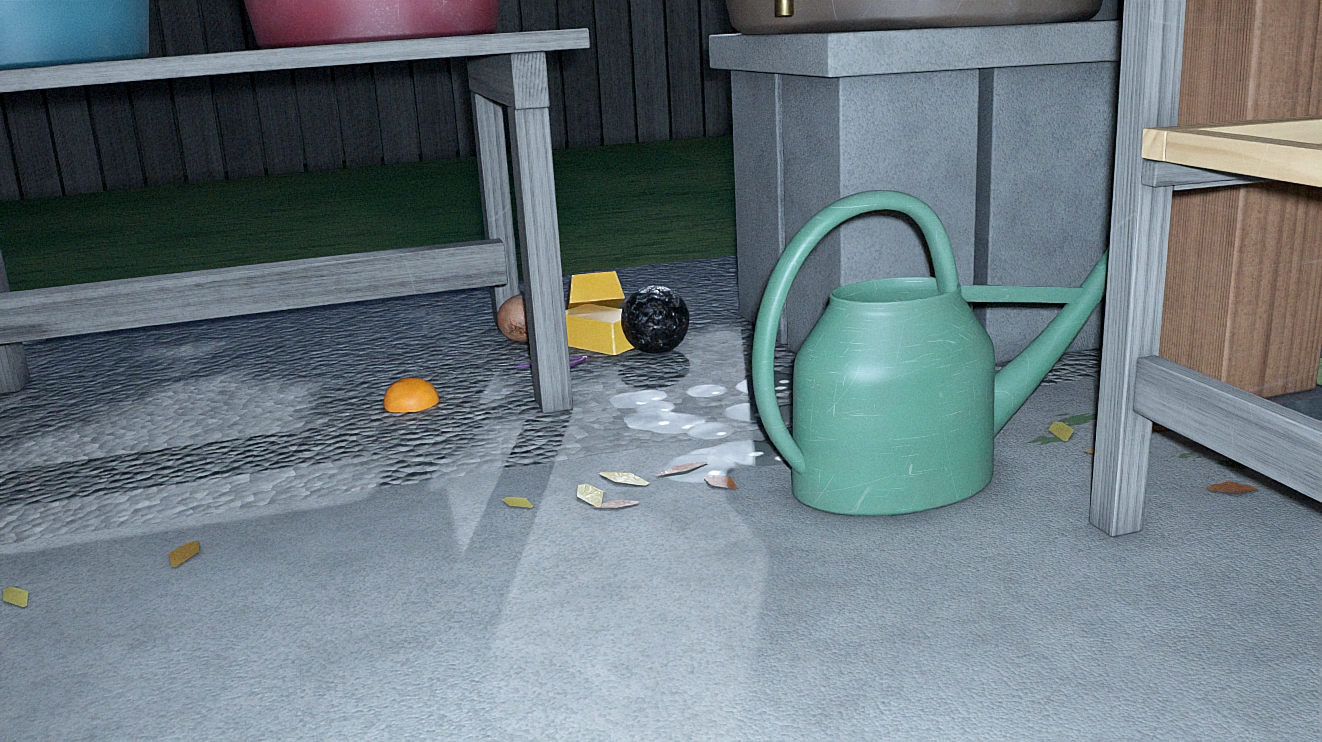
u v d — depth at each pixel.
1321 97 1.098
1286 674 0.756
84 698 0.807
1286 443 0.769
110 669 0.845
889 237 1.361
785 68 1.375
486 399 1.433
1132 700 0.741
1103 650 0.801
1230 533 0.964
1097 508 0.984
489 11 1.368
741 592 0.916
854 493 1.031
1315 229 1.144
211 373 1.616
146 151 4.102
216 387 1.547
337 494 1.158
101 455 1.306
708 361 1.541
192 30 4.026
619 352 1.599
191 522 1.107
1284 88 1.081
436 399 1.423
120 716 0.783
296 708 0.786
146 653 0.866
